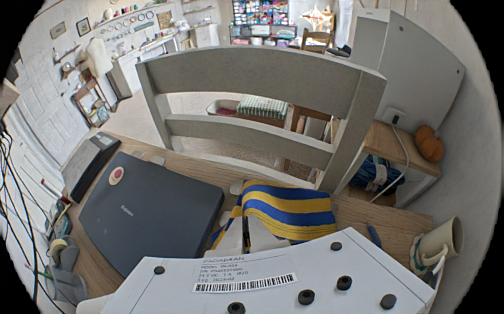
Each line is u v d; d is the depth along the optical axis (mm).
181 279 56
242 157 1286
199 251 211
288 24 2622
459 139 128
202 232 219
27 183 249
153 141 1497
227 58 200
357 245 58
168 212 240
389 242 190
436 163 205
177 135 354
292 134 260
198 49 201
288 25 2608
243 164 366
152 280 53
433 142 181
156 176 286
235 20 2821
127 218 231
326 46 1141
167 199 255
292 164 1214
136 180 283
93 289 143
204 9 2822
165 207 246
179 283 53
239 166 364
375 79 127
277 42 2970
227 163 371
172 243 208
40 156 643
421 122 231
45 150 1056
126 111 2028
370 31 292
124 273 167
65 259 141
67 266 139
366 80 134
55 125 1175
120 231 215
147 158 353
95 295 136
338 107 185
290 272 55
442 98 151
